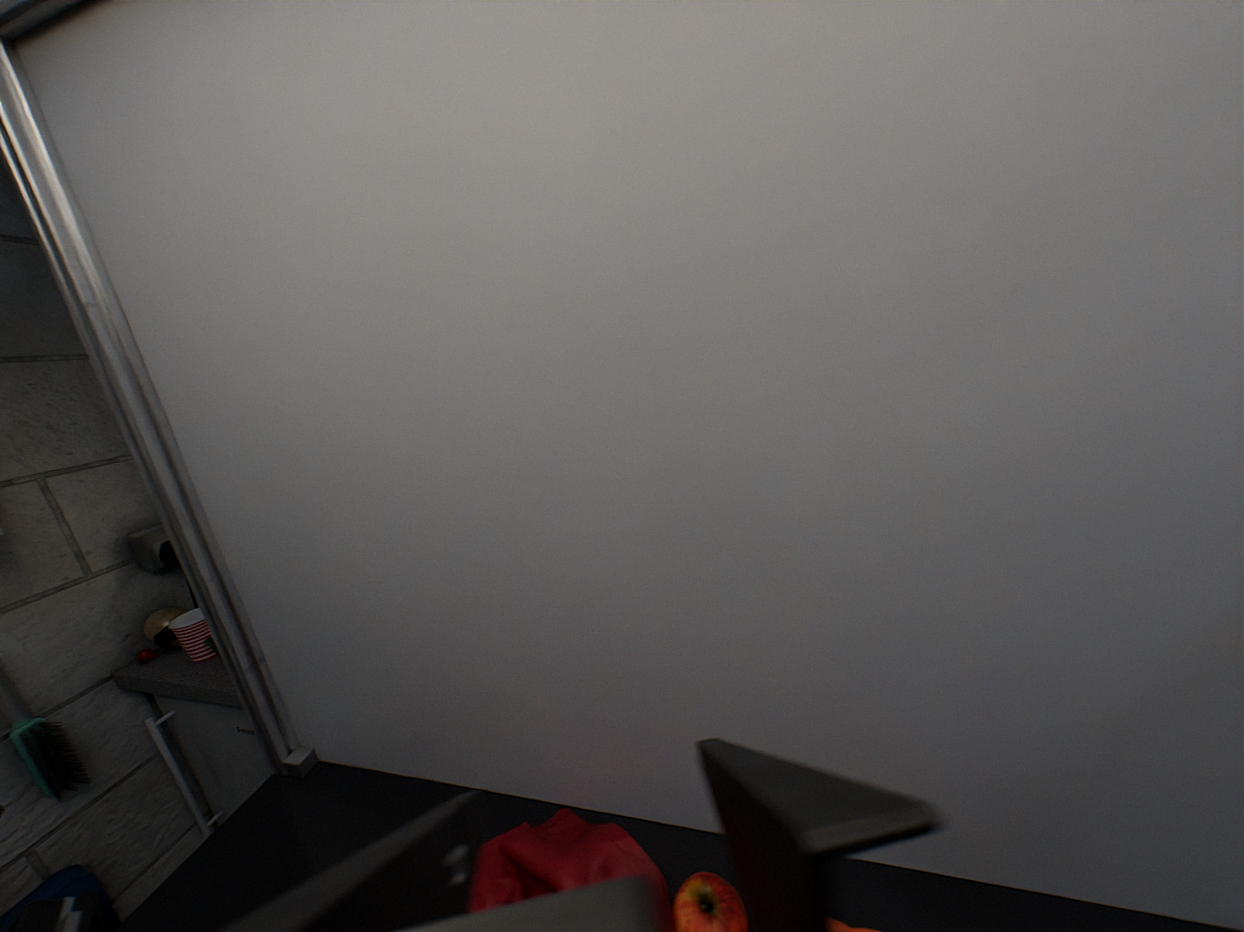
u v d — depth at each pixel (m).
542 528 0.420
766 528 0.364
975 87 0.254
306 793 0.589
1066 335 0.277
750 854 0.090
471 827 0.124
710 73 0.283
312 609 0.542
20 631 0.793
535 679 0.481
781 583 0.375
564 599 0.439
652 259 0.325
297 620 0.556
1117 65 0.237
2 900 0.759
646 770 0.480
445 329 0.384
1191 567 0.296
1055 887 0.395
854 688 0.387
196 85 0.376
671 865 0.457
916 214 0.278
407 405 0.418
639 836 0.487
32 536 0.812
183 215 0.418
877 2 0.254
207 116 0.381
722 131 0.291
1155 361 0.269
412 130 0.341
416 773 0.588
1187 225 0.248
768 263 0.307
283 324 0.426
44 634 0.820
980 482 0.313
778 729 0.420
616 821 0.506
